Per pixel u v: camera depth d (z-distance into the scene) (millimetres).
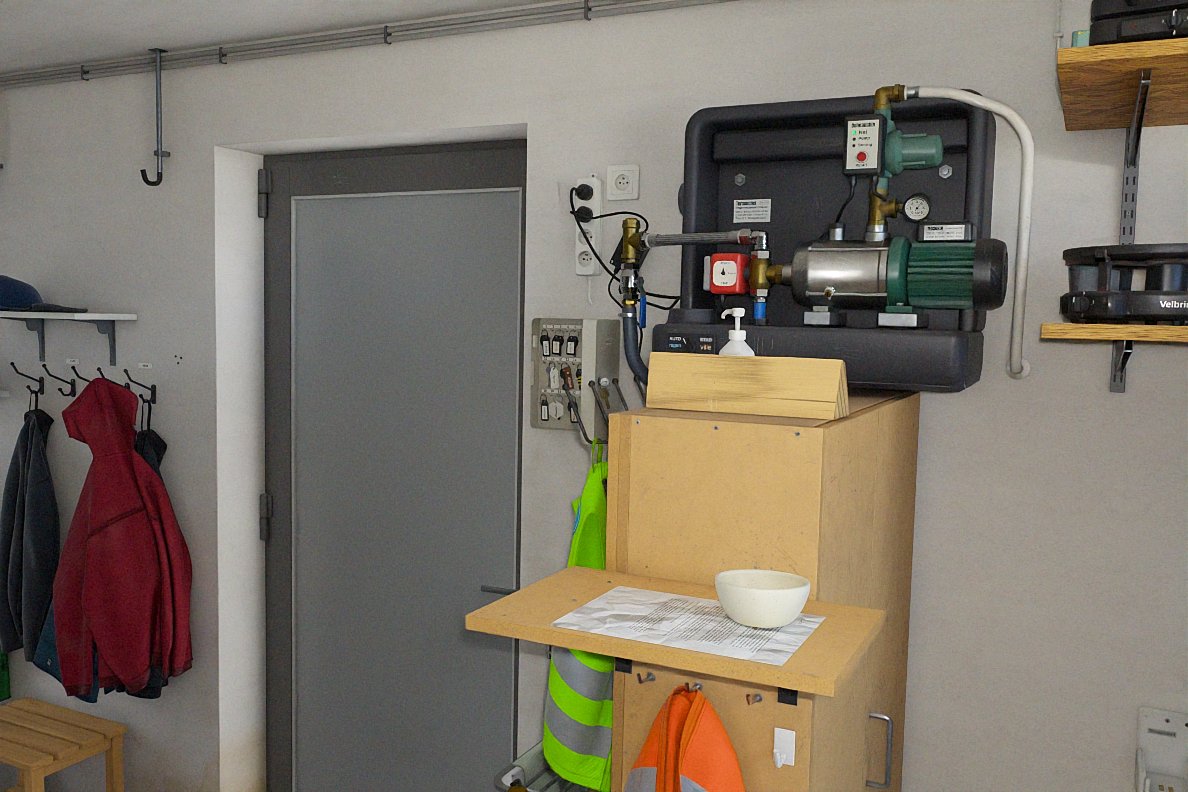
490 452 2906
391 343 3037
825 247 1933
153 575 3061
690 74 2354
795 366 1518
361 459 3115
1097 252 1529
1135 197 1957
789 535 1402
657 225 2415
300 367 3200
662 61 2383
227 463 3140
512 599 1364
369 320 3068
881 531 1826
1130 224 1964
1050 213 2039
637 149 2425
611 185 2450
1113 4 1507
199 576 3166
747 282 2081
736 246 2285
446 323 2945
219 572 3135
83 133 3271
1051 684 2094
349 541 3157
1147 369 1981
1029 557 2097
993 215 2086
